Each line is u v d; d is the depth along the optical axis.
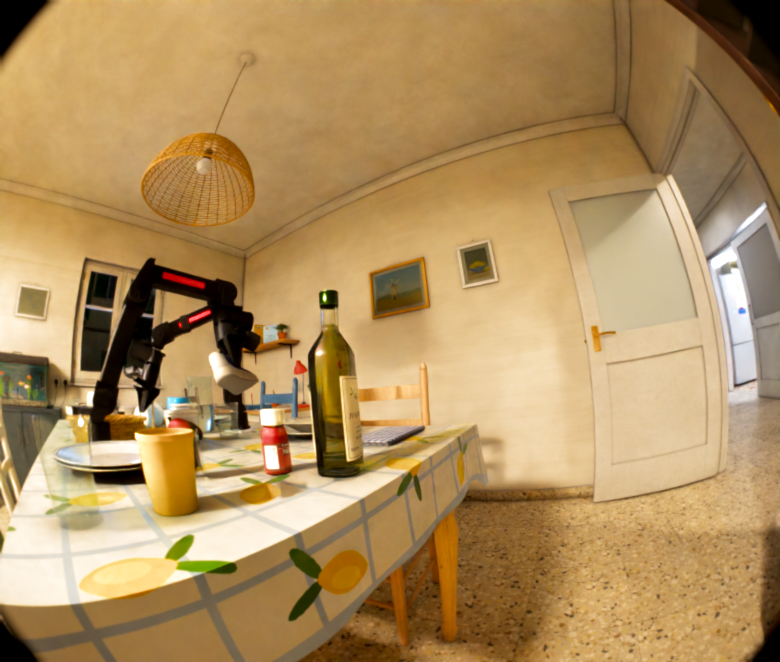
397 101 1.588
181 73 0.953
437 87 1.470
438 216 2.198
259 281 3.277
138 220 2.172
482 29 0.988
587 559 0.852
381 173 2.380
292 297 2.931
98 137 1.046
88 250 1.692
